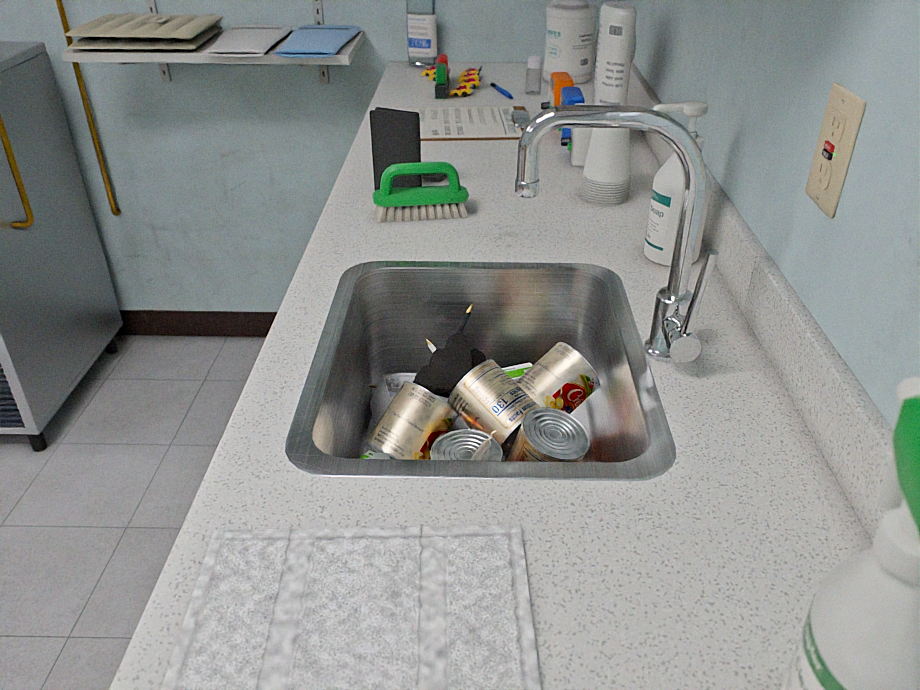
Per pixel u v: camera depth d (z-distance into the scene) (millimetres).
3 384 1942
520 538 640
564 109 736
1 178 1855
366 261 1078
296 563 617
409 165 1168
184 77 2135
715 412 790
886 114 661
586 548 636
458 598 588
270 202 2328
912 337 617
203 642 555
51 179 2071
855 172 714
